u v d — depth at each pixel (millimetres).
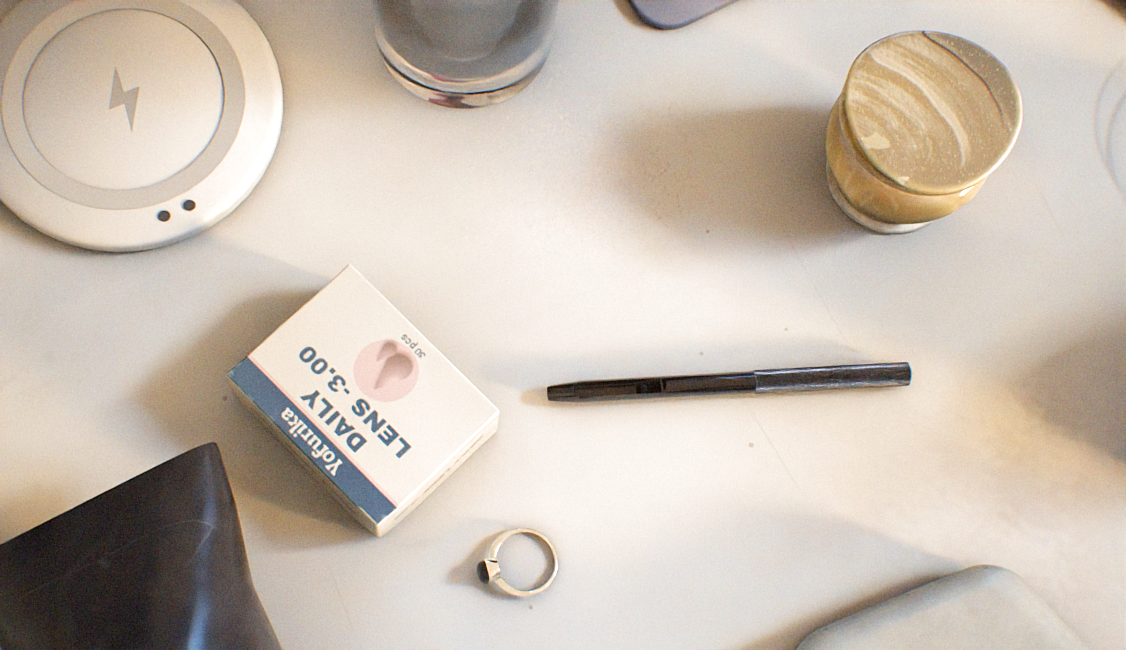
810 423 533
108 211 532
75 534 474
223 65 548
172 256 538
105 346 529
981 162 511
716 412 533
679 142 559
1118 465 535
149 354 529
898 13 577
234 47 551
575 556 517
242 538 481
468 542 517
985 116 516
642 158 557
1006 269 552
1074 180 562
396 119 556
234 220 543
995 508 528
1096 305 550
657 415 531
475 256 544
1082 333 547
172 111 543
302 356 508
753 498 525
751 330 541
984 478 531
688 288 544
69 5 552
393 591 511
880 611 500
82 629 453
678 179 555
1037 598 504
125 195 534
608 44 568
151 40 550
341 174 549
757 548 521
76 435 520
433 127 556
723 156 558
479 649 507
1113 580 524
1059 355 544
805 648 497
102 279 535
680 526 521
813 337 542
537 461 525
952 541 525
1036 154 564
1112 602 522
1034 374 542
